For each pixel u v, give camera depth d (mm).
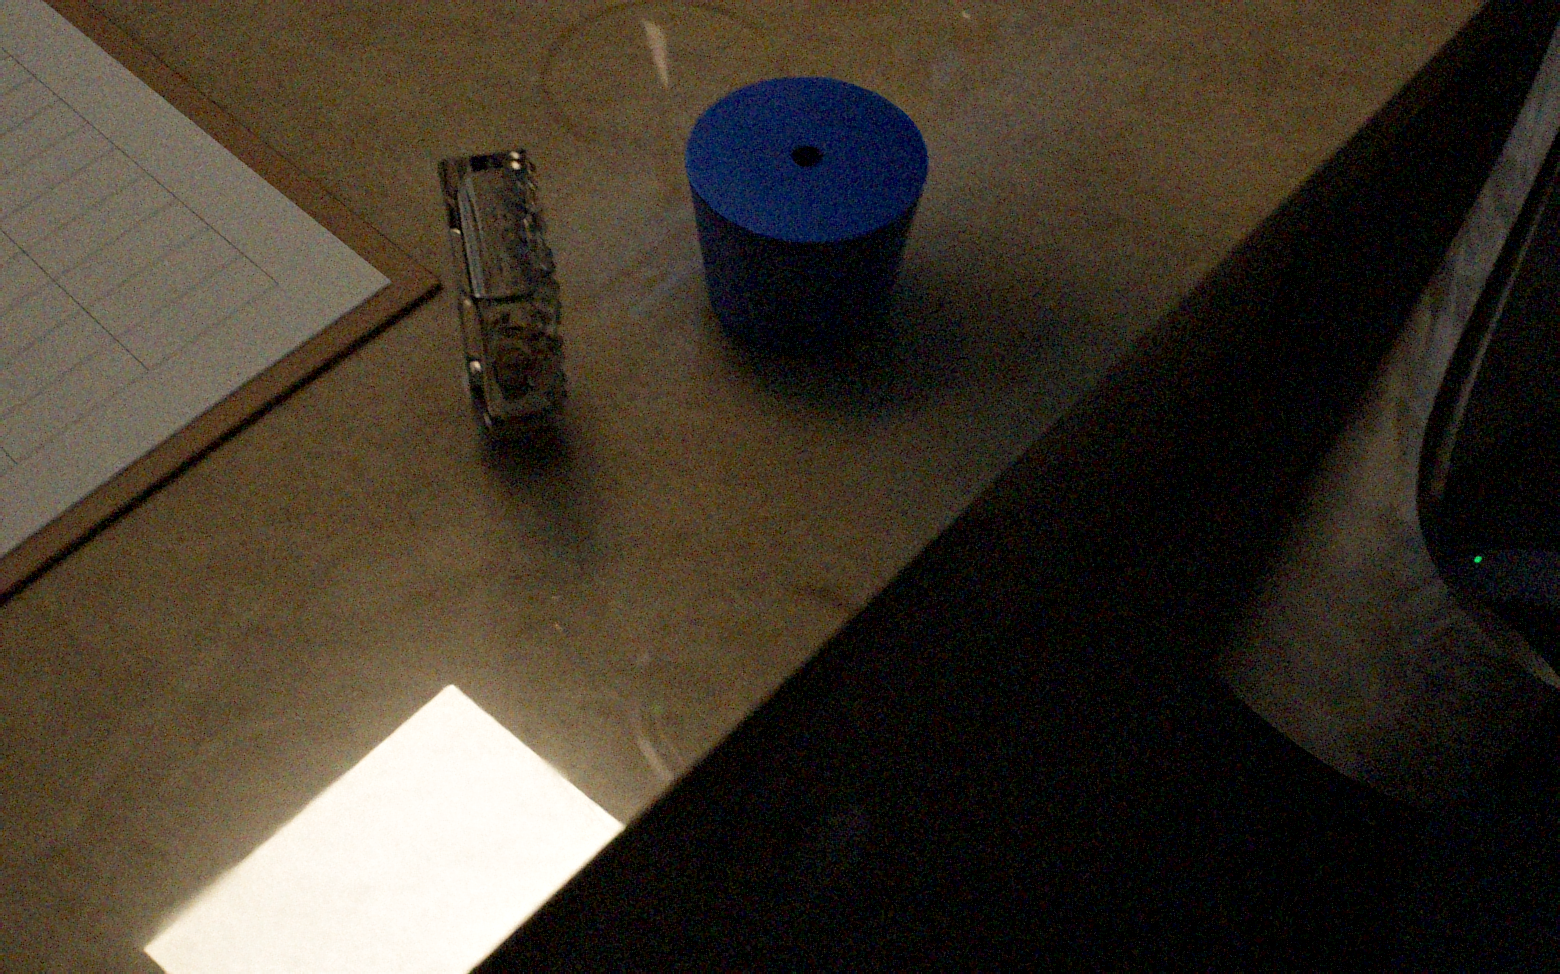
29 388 463
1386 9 579
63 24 547
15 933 381
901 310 494
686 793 419
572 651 429
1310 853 1291
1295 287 667
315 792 405
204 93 534
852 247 447
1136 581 756
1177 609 861
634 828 406
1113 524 670
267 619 431
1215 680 1085
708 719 421
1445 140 749
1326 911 1264
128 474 450
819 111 468
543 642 431
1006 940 1045
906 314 493
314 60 544
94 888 389
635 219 509
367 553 443
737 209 447
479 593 438
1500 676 609
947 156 529
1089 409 490
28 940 380
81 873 391
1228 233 516
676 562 445
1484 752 631
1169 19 569
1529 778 1113
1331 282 726
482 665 426
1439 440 583
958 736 673
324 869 395
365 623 431
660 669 428
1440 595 587
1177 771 1186
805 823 512
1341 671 597
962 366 483
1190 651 957
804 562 446
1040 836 929
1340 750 605
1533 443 1516
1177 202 522
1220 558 873
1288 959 1243
